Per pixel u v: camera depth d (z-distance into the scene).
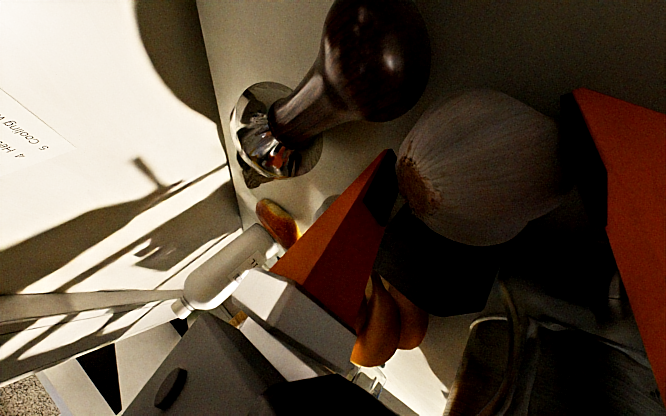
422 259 0.089
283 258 0.067
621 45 0.050
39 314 0.272
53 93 0.154
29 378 0.429
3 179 0.170
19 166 0.170
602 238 0.074
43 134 0.166
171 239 0.464
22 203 0.194
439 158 0.055
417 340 0.177
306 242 0.067
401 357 0.335
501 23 0.061
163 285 0.661
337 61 0.058
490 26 0.063
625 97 0.054
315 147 0.127
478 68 0.070
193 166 0.331
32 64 0.136
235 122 0.103
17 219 0.201
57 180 0.201
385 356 0.170
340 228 0.064
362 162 0.135
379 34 0.053
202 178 0.373
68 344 0.384
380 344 0.160
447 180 0.055
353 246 0.067
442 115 0.055
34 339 0.294
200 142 0.302
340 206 0.073
